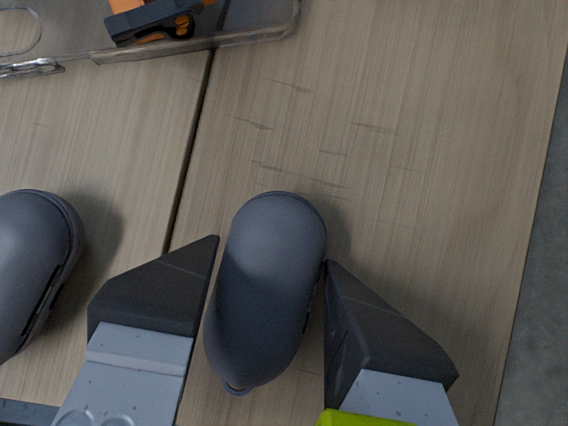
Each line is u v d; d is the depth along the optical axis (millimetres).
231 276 134
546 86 164
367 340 101
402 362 97
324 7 167
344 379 106
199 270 116
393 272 162
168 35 144
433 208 163
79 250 151
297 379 161
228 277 135
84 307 163
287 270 132
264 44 167
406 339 107
